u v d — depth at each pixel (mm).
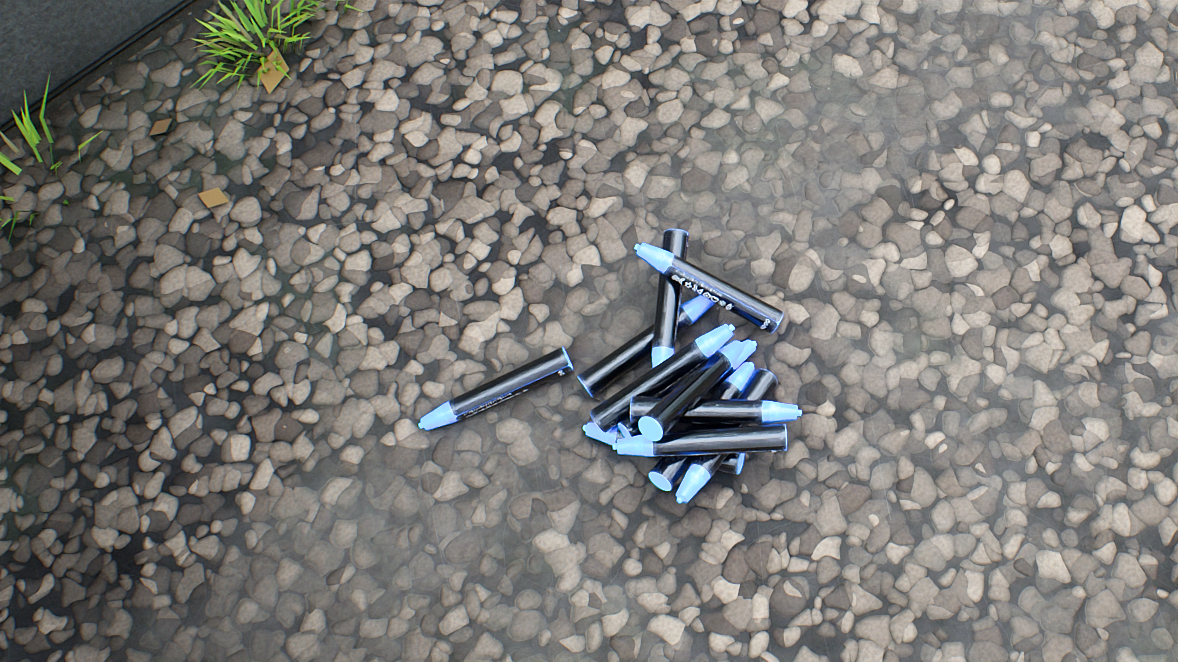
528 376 851
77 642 805
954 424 845
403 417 858
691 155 928
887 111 937
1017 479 830
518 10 981
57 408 867
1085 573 806
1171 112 930
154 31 987
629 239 904
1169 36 955
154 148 944
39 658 801
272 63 965
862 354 866
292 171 933
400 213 917
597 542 822
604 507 831
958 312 876
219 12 989
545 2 983
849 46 959
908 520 822
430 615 807
